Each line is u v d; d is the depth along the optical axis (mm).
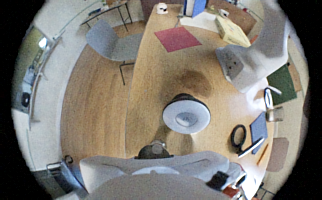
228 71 245
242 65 170
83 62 1318
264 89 224
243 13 531
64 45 830
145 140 215
